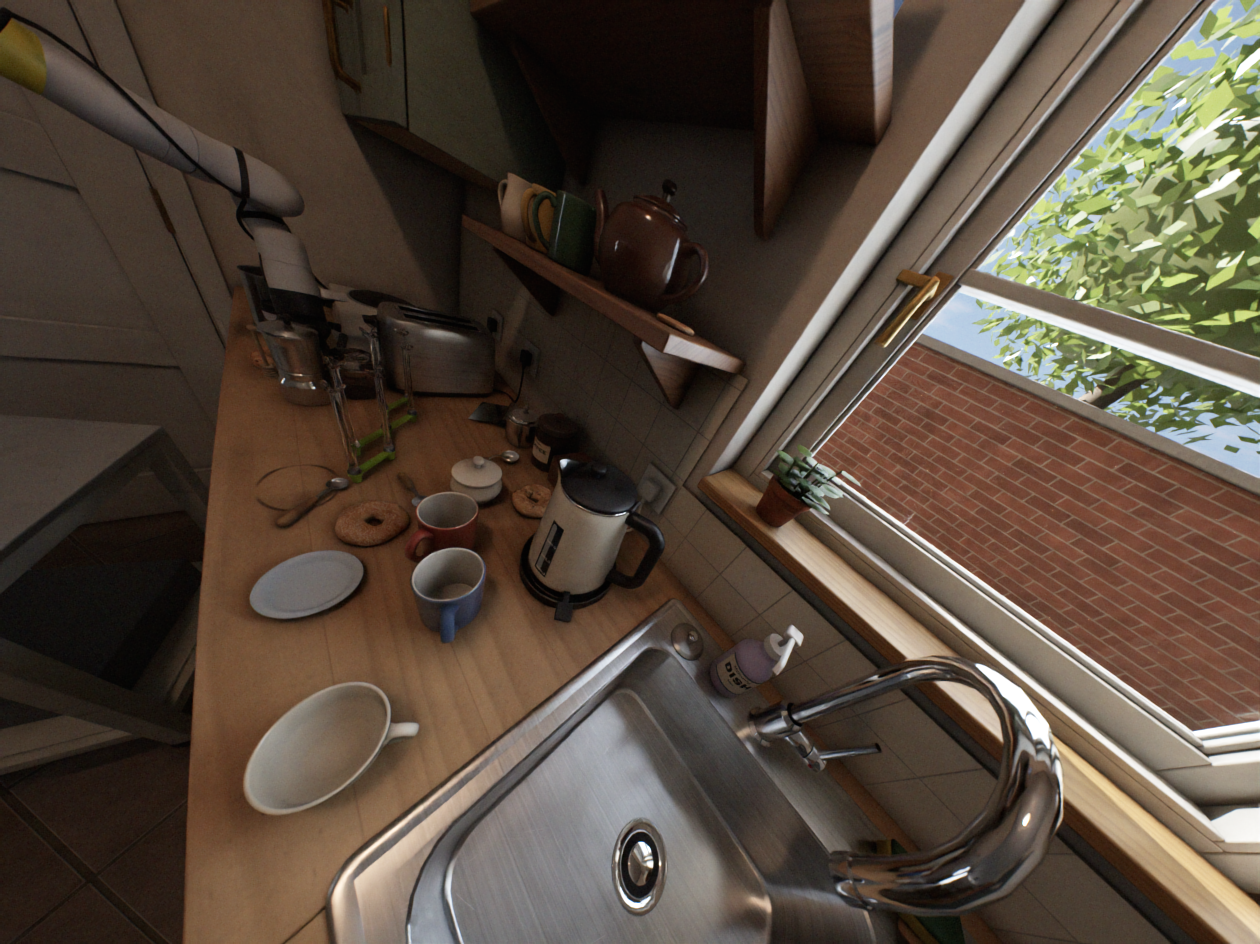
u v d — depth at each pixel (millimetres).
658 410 554
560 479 385
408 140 565
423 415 675
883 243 349
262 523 367
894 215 316
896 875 157
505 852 344
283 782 219
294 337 477
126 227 612
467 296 1075
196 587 719
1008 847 135
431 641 352
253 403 501
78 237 588
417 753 276
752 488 546
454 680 333
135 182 587
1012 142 281
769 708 417
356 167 771
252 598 299
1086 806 272
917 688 362
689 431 516
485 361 780
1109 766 320
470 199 926
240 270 586
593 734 476
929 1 242
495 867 332
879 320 386
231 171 416
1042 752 153
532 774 408
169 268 681
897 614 411
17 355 617
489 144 502
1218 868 279
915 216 341
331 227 813
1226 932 224
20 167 505
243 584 314
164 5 498
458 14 392
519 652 385
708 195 413
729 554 511
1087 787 293
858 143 295
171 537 927
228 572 316
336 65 490
